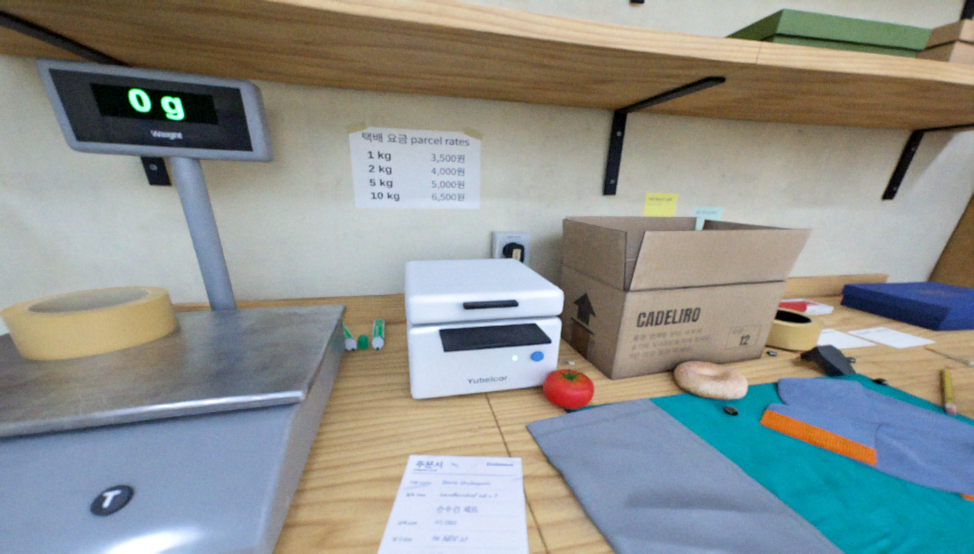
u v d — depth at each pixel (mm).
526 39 347
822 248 890
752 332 535
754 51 398
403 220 638
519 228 692
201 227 439
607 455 344
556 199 689
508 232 665
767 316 531
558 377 420
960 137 859
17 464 241
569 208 701
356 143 574
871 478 334
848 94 527
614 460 338
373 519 279
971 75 475
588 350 538
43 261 543
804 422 401
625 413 410
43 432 264
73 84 368
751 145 743
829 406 438
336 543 261
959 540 278
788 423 401
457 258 686
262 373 312
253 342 372
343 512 284
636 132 677
